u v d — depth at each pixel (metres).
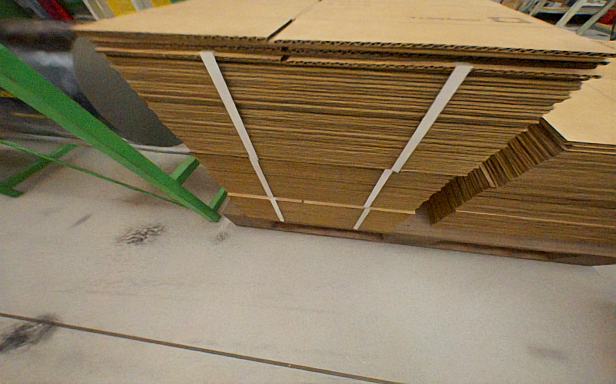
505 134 0.212
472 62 0.160
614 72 0.422
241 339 0.516
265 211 0.529
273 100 0.211
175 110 0.240
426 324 0.540
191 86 0.206
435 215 0.570
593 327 0.538
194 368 0.479
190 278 0.612
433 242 0.611
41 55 0.332
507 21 0.198
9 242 0.683
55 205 0.785
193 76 0.195
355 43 0.152
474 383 0.466
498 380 0.469
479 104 0.185
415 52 0.153
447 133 0.222
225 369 0.478
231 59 0.175
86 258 0.650
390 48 0.153
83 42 0.337
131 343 0.509
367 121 0.220
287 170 0.342
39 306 0.560
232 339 0.516
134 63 0.193
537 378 0.472
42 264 0.636
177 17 0.199
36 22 0.351
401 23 0.189
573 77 0.155
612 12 2.039
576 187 0.342
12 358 0.488
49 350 0.498
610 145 0.259
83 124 0.309
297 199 0.447
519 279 0.618
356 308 0.563
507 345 0.512
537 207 0.432
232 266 0.637
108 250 0.668
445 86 0.172
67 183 0.861
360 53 0.162
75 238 0.695
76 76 0.337
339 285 0.602
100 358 0.489
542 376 0.474
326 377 0.470
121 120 0.417
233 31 0.166
